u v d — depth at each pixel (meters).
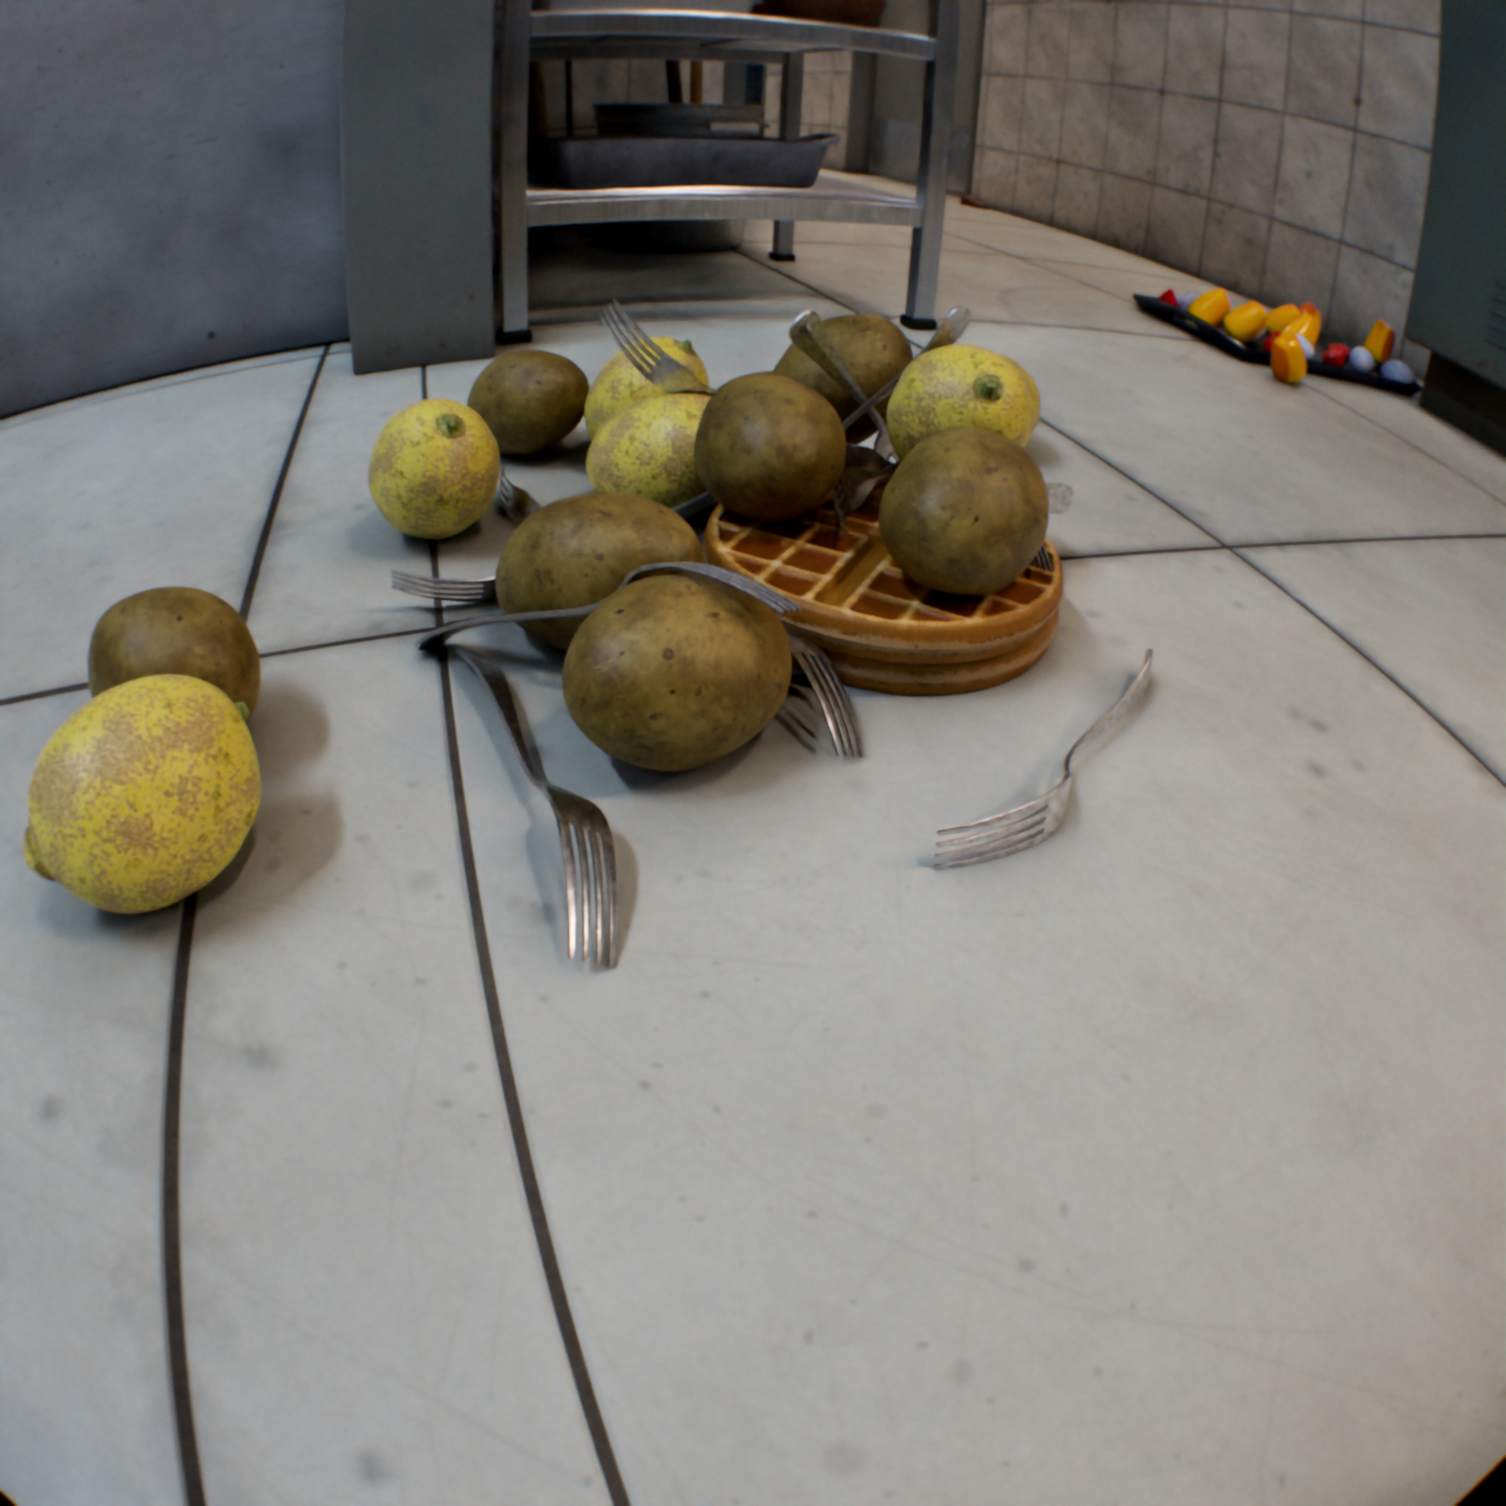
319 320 0.888
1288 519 0.636
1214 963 0.294
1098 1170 0.232
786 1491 0.160
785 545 0.446
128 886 0.255
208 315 0.837
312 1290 0.191
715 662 0.329
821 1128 0.246
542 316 0.984
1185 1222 0.216
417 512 0.475
